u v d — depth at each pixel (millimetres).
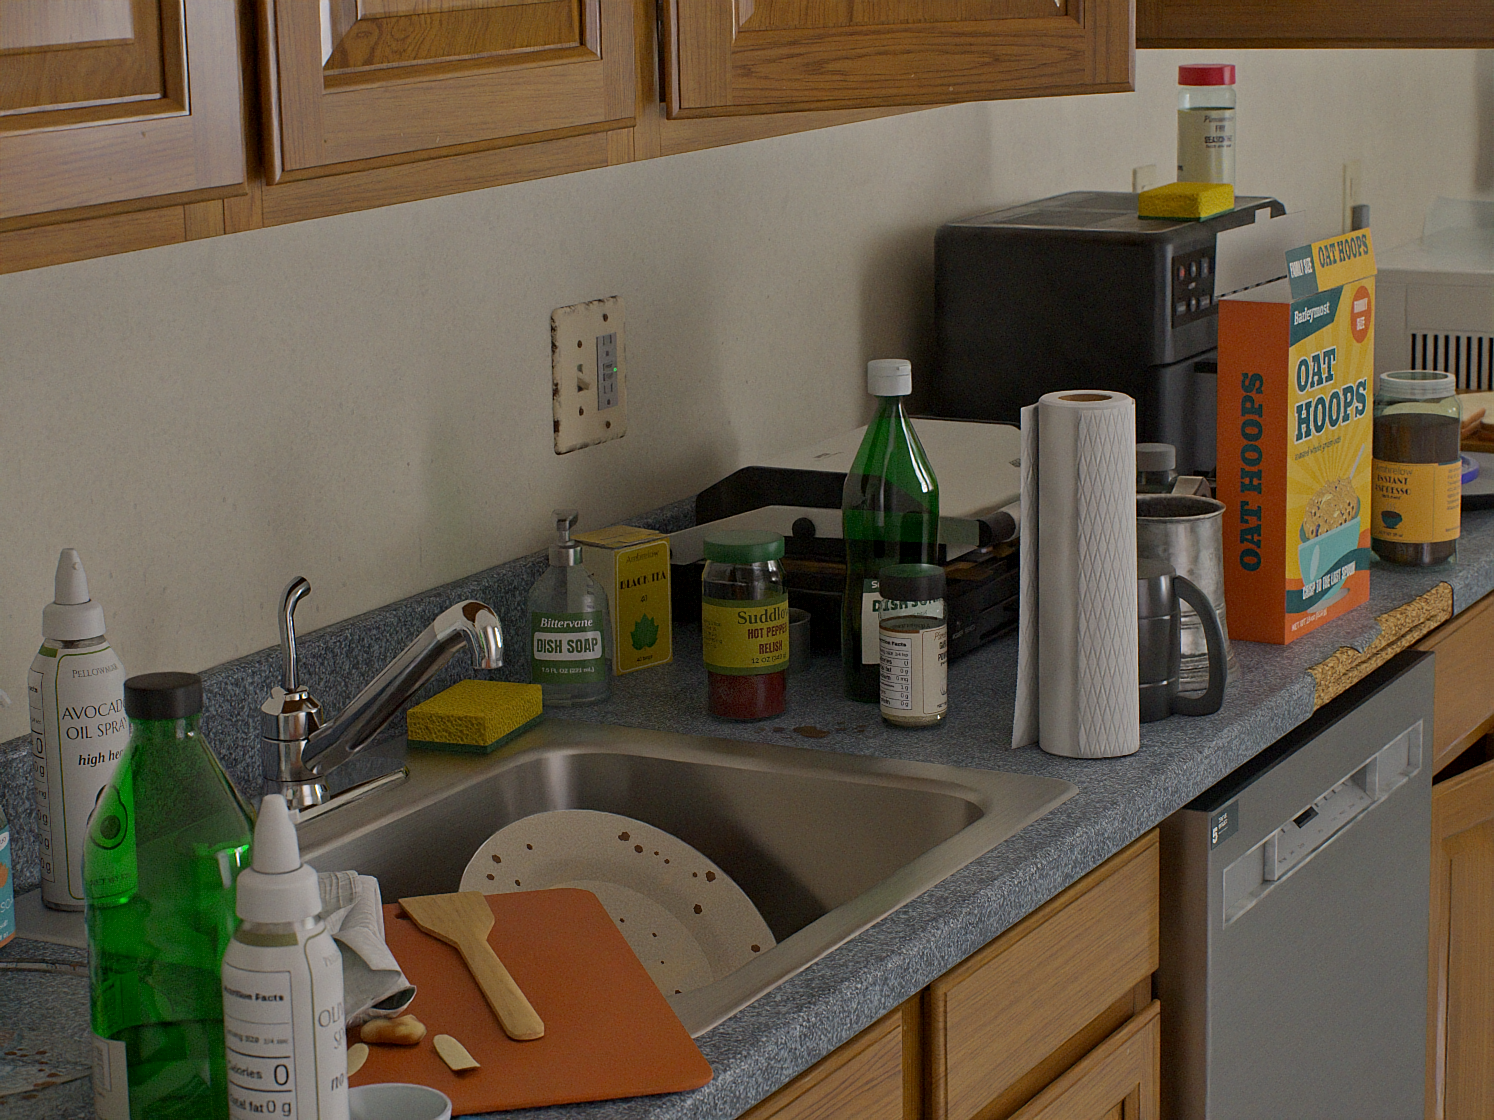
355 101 2104
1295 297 2928
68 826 2276
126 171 1889
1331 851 2961
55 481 2382
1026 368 3492
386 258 2721
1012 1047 2429
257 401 2584
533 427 2940
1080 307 3450
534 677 2818
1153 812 2566
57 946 2227
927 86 2560
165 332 2478
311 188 2106
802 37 2503
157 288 2466
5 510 2338
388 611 2738
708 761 2655
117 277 2424
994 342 3504
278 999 1643
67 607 2262
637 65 2446
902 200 3553
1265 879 2841
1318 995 2961
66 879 2285
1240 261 2997
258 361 2581
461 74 2209
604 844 2585
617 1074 1951
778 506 2951
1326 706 3000
